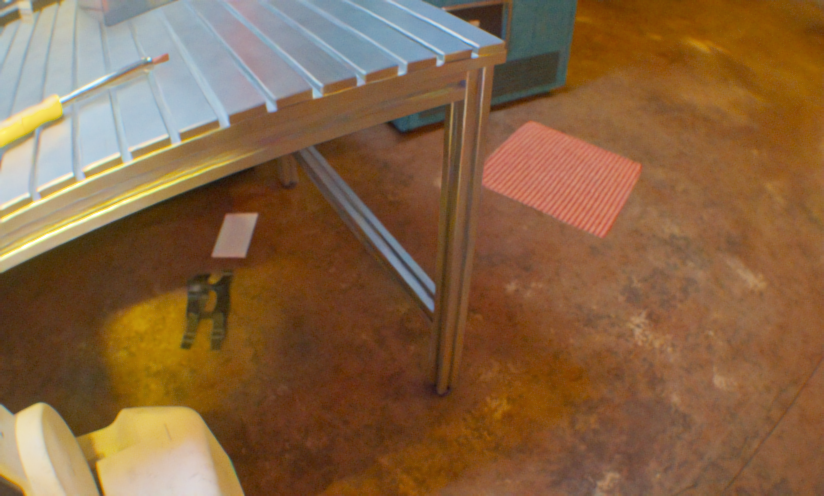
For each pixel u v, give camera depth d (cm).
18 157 44.5
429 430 104.8
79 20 78.8
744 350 118.1
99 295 127.1
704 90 230.1
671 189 166.7
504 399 110.2
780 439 98.6
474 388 112.2
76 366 110.1
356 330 122.8
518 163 173.0
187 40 64.2
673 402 108.4
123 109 50.4
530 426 105.4
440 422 106.1
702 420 104.4
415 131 185.8
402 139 181.8
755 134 202.2
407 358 117.6
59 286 128.6
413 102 62.0
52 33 77.5
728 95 229.6
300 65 56.4
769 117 217.4
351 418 106.3
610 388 111.8
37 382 105.3
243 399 108.1
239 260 138.2
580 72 230.3
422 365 116.3
